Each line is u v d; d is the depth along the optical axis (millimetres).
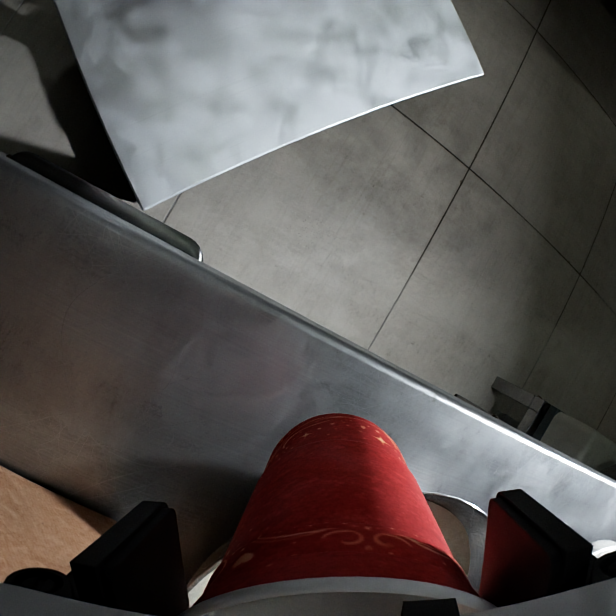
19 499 181
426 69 383
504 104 1247
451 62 389
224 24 321
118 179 972
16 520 167
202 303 213
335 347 240
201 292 212
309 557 83
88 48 291
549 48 1262
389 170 1176
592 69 1344
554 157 1350
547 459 322
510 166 1297
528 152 1310
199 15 313
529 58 1244
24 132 870
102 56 297
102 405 207
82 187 266
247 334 223
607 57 1362
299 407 241
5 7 767
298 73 350
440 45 382
